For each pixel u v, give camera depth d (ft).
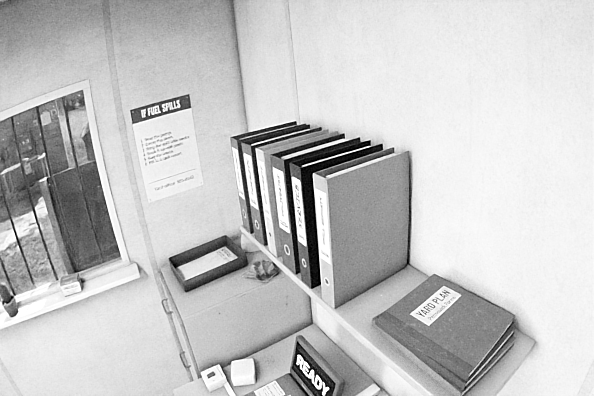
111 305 5.579
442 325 2.335
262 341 5.386
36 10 3.712
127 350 5.930
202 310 4.736
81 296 4.883
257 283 5.181
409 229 3.305
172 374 6.565
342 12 3.243
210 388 4.628
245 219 4.382
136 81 4.899
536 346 2.219
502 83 2.049
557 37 1.567
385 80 3.048
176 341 6.422
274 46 4.564
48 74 4.127
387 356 2.436
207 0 5.073
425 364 2.226
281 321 5.469
